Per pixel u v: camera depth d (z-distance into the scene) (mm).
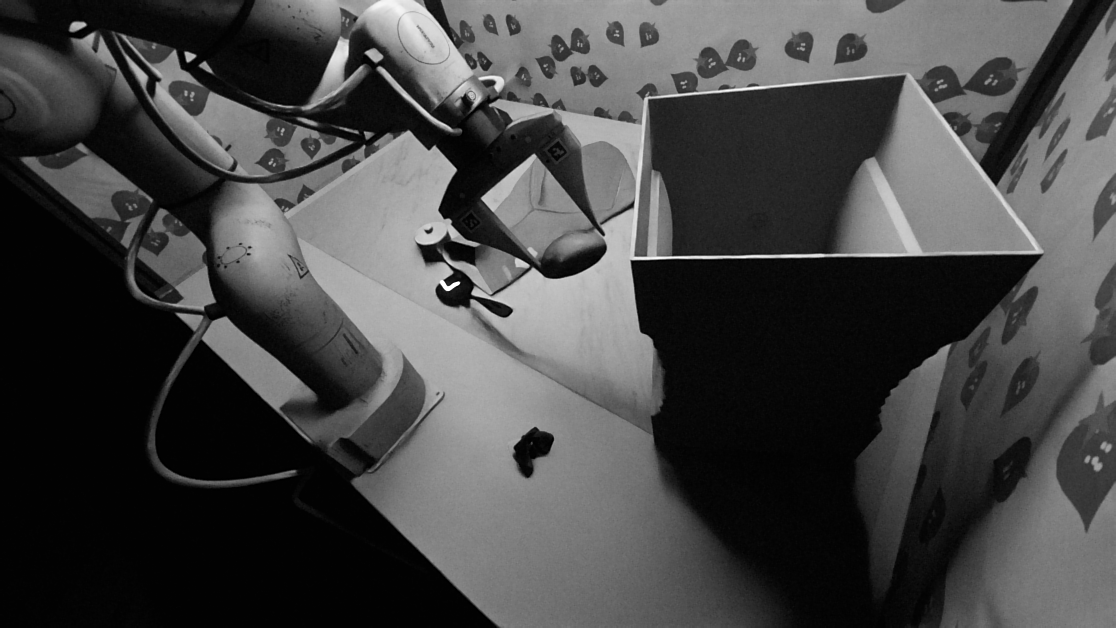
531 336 646
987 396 363
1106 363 231
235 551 1396
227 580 1342
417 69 358
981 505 296
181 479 431
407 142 1113
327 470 1526
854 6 635
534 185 855
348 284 792
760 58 753
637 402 551
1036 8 538
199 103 810
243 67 317
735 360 357
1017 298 390
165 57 754
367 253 841
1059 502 221
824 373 353
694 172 474
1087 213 327
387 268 802
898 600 363
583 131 1008
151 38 285
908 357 323
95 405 1906
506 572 453
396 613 1212
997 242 270
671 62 848
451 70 371
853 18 645
